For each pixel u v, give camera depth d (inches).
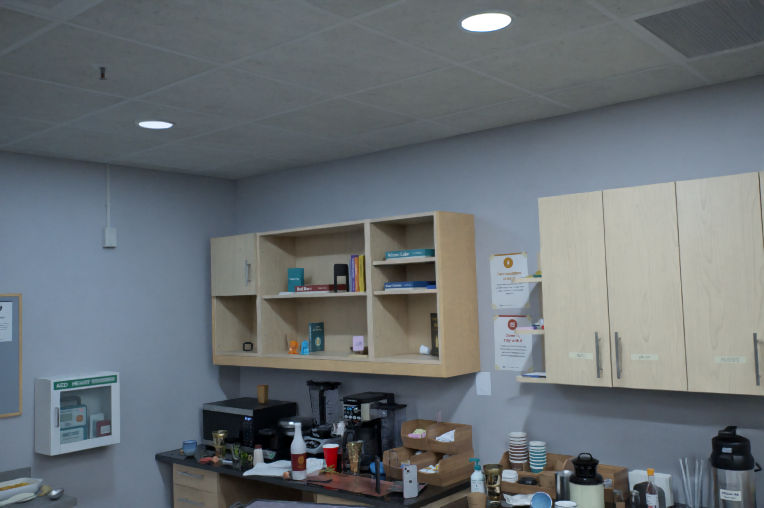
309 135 150.80
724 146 120.95
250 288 177.36
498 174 148.67
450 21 89.97
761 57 108.77
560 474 126.63
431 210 159.31
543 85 119.87
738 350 106.59
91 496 165.10
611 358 119.35
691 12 90.24
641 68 112.35
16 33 89.09
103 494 167.32
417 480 143.33
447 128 148.87
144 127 137.88
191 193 191.47
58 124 134.49
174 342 184.47
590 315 121.37
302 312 183.87
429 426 148.70
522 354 143.97
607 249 119.79
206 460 168.86
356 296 172.25
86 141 149.63
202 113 130.11
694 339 110.60
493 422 147.84
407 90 119.93
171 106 124.74
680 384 111.74
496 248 148.50
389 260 151.11
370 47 98.56
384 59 103.80
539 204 127.98
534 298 142.67
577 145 137.75
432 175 159.39
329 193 179.45
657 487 121.90
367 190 171.46
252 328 195.89
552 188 140.83
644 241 115.90
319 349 176.83
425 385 159.06
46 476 157.69
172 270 185.45
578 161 137.53
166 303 183.45
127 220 176.69
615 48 102.39
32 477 155.42
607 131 134.02
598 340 120.36
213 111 129.13
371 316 153.23
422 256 147.73
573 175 138.10
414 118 139.57
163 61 101.50
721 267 108.41
